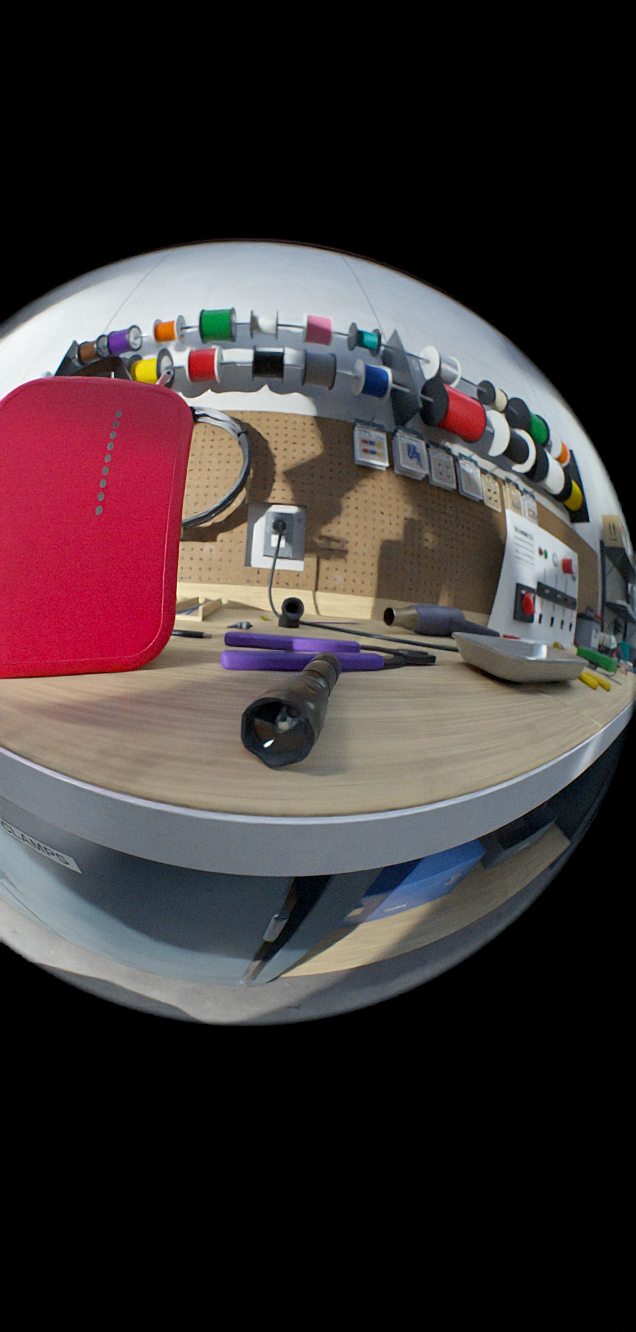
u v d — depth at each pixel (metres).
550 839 0.333
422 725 0.154
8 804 0.118
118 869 0.118
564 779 0.081
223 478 0.721
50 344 0.603
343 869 0.090
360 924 0.404
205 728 0.149
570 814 0.326
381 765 0.116
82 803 0.091
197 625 0.468
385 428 0.676
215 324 0.489
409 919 0.367
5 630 0.158
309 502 0.720
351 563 0.741
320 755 0.128
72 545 0.178
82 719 0.138
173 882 0.116
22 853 0.134
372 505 0.709
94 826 0.093
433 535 0.708
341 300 0.526
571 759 0.078
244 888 0.113
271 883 0.111
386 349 0.558
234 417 0.684
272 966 0.196
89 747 0.114
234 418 0.684
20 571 0.159
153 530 0.210
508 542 0.568
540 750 0.094
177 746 0.128
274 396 0.681
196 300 0.570
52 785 0.091
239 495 0.727
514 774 0.085
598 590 0.625
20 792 0.095
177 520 0.220
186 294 0.554
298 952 0.174
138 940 0.156
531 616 0.567
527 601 0.552
